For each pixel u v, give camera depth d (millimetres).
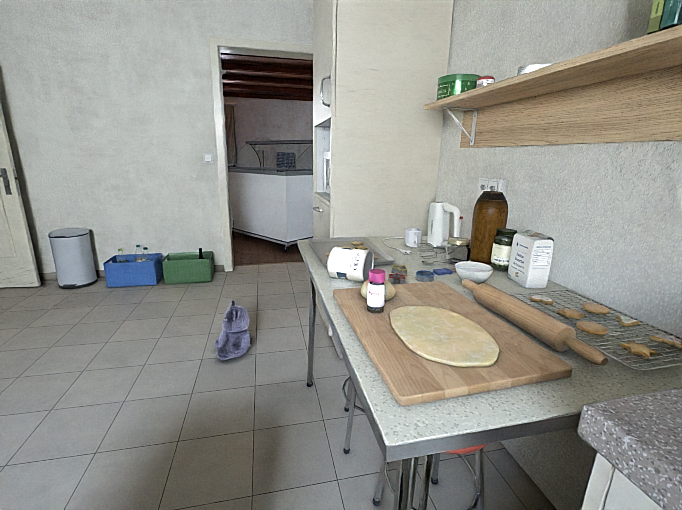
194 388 1710
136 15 2753
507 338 706
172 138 3041
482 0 1418
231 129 7755
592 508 365
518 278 1070
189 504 1140
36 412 1527
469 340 682
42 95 2756
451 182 1712
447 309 838
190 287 3011
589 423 326
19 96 2725
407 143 1739
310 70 5425
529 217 1217
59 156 2891
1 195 2717
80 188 2987
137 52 2820
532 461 1247
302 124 8146
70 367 1854
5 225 2773
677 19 578
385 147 1720
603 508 353
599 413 320
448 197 1745
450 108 1451
